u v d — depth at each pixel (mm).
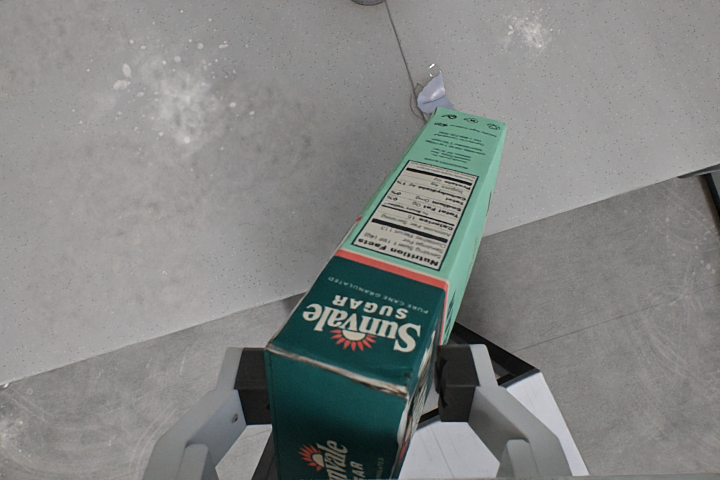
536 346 1366
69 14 475
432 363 165
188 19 478
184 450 117
